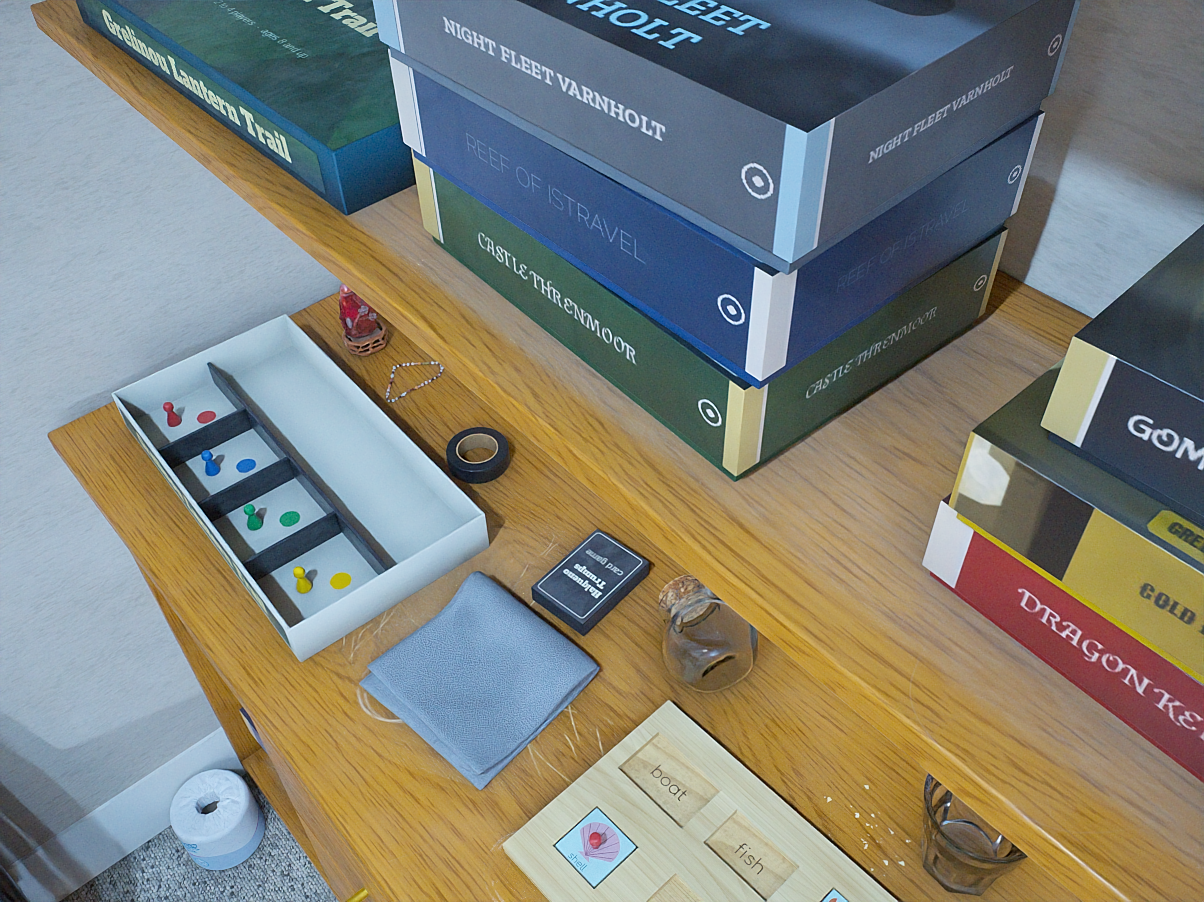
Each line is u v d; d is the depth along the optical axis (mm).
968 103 455
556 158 507
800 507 519
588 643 969
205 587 1023
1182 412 355
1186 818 407
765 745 895
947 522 457
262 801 1729
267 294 1309
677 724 896
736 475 520
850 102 396
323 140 677
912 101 422
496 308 630
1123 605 395
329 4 816
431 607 1000
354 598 959
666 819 839
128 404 1163
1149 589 382
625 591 996
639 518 530
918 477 530
